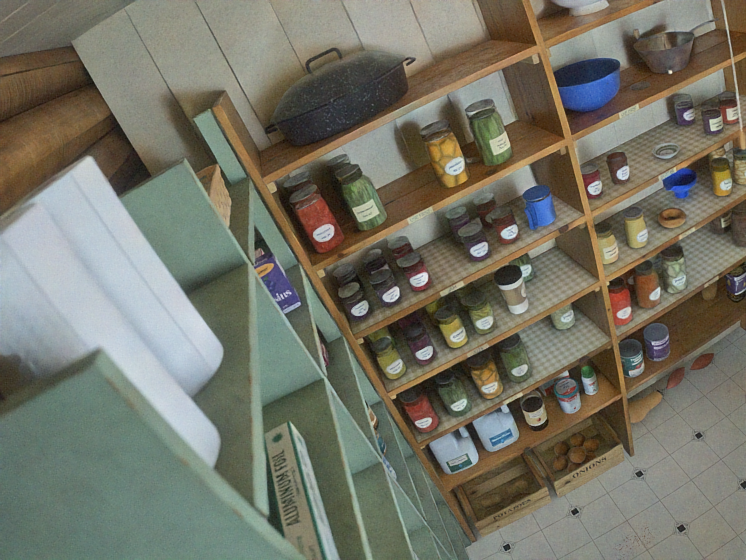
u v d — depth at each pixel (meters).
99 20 1.250
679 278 1.780
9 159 0.795
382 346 1.671
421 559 1.161
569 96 1.452
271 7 1.384
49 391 0.303
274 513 0.743
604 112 1.450
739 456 1.896
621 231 1.819
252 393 0.547
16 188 0.809
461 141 1.677
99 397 0.312
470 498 2.376
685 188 1.744
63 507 0.348
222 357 0.628
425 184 1.555
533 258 1.923
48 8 0.810
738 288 1.949
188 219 0.788
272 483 0.725
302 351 0.935
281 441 0.791
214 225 0.801
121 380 0.322
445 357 1.699
